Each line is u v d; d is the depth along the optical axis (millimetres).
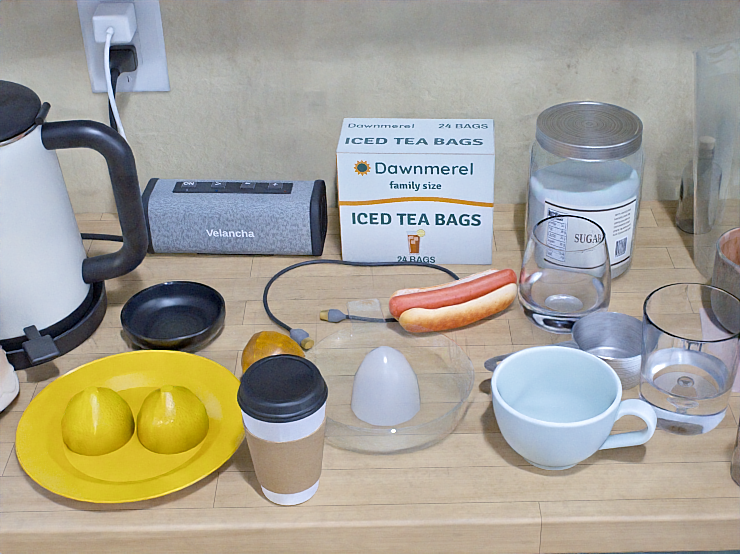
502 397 928
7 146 956
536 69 1193
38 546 889
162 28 1168
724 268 1023
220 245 1180
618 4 1156
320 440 868
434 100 1212
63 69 1191
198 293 1110
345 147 1120
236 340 1075
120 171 1006
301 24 1166
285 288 1146
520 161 1251
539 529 881
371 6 1156
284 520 882
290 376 857
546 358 948
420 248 1166
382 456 939
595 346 1049
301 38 1174
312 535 883
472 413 981
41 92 1205
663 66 1192
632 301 1113
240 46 1179
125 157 1002
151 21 1158
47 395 989
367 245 1168
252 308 1118
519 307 1109
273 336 986
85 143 991
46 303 1034
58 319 1051
